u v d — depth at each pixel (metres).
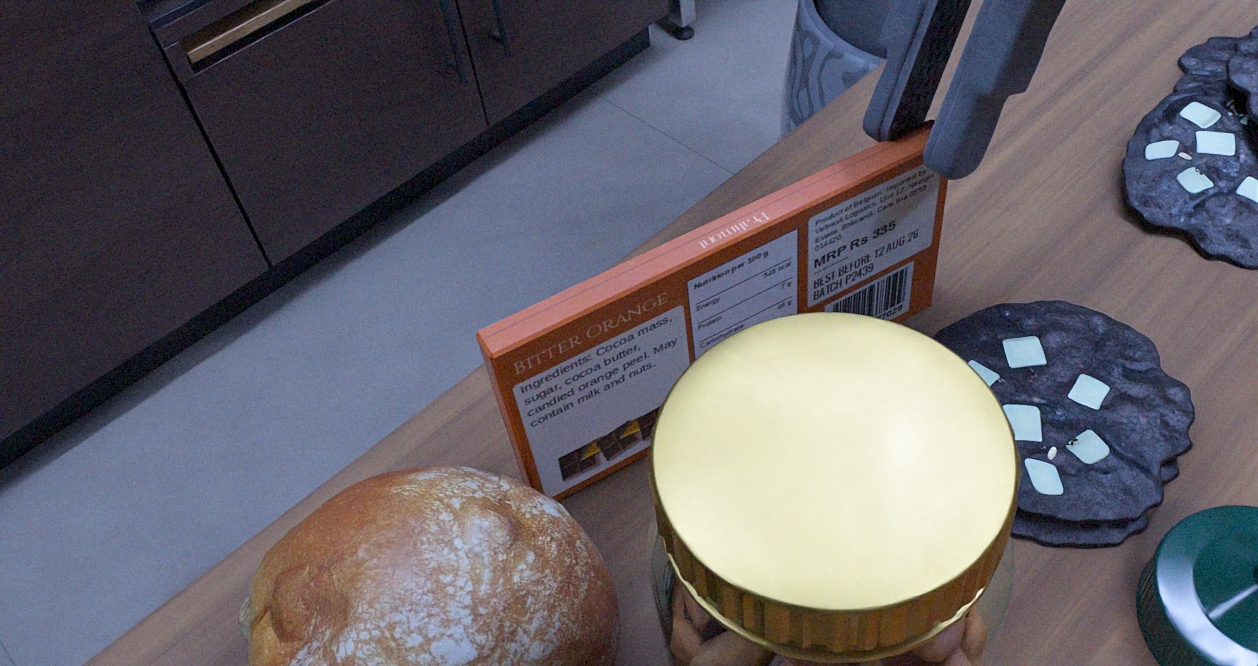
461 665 0.270
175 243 1.492
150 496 1.492
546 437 0.336
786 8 2.111
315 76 1.517
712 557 0.206
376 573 0.277
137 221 1.436
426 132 1.707
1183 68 0.475
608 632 0.301
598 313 0.312
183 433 1.559
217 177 1.487
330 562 0.285
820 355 0.235
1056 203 0.431
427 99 1.676
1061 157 0.448
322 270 1.751
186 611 0.347
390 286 1.714
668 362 0.343
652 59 2.042
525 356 0.308
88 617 1.379
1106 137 0.453
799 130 0.473
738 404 0.229
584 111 1.958
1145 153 0.428
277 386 1.601
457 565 0.280
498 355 0.302
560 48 1.821
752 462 0.219
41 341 1.424
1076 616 0.320
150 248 1.469
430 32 1.618
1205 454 0.351
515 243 1.753
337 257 1.768
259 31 1.447
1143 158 0.427
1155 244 0.412
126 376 1.614
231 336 1.674
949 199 0.437
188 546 1.435
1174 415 0.350
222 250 1.550
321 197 1.627
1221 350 0.377
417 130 1.692
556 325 0.307
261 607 0.299
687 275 0.321
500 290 1.687
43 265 1.375
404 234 1.789
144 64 1.339
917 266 0.380
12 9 1.205
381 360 1.616
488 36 1.697
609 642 0.301
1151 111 0.440
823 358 0.235
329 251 1.767
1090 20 0.506
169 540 1.443
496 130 1.895
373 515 0.292
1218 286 0.396
